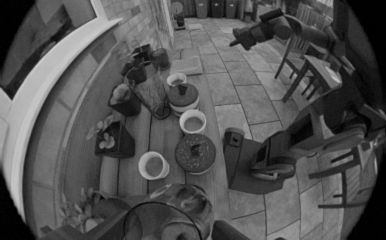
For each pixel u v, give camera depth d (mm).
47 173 109
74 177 181
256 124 1188
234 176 802
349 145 97
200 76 446
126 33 521
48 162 122
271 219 666
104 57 370
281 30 236
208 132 326
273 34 289
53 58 151
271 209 721
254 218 716
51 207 78
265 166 477
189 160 220
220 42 2209
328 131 943
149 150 317
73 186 167
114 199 101
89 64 288
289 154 339
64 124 196
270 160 430
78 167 205
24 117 73
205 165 212
